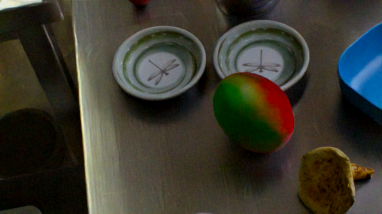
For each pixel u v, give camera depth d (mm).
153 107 717
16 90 1629
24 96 1616
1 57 1693
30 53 971
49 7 872
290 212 633
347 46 733
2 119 1322
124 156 687
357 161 655
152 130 701
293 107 697
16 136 1299
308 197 630
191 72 723
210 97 716
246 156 671
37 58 982
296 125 685
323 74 716
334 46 735
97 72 751
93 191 668
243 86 615
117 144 696
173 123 703
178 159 678
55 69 1007
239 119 609
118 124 709
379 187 637
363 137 669
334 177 617
